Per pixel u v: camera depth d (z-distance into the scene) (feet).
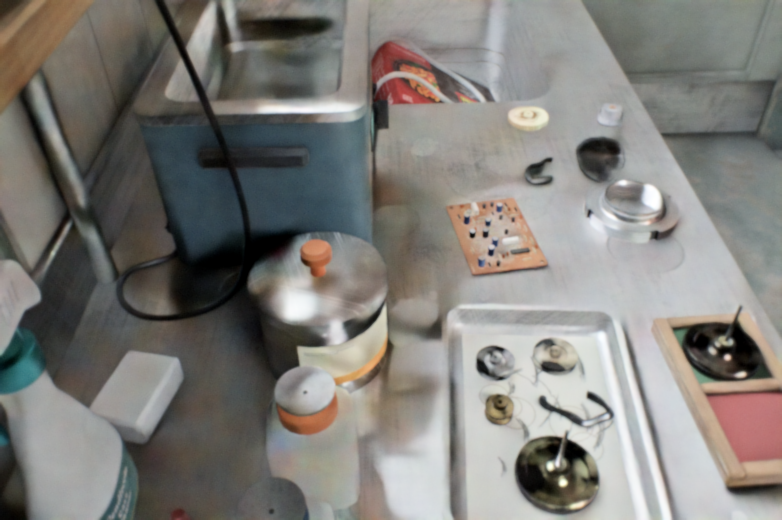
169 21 1.520
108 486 1.420
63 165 1.864
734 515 1.516
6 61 0.755
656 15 7.077
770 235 6.627
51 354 1.855
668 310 2.019
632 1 6.978
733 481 1.557
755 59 7.372
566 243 2.256
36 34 0.822
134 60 2.585
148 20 2.748
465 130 2.804
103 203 2.215
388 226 2.340
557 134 2.767
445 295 2.083
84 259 2.068
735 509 1.549
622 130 2.782
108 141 2.316
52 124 1.790
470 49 4.217
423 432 1.717
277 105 1.806
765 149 7.764
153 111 1.794
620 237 2.253
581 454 1.608
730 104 7.715
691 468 1.628
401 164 2.624
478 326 1.966
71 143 2.056
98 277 2.134
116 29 2.420
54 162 1.856
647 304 2.039
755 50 7.312
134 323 2.018
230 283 2.140
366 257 1.762
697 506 1.556
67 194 1.925
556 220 2.349
